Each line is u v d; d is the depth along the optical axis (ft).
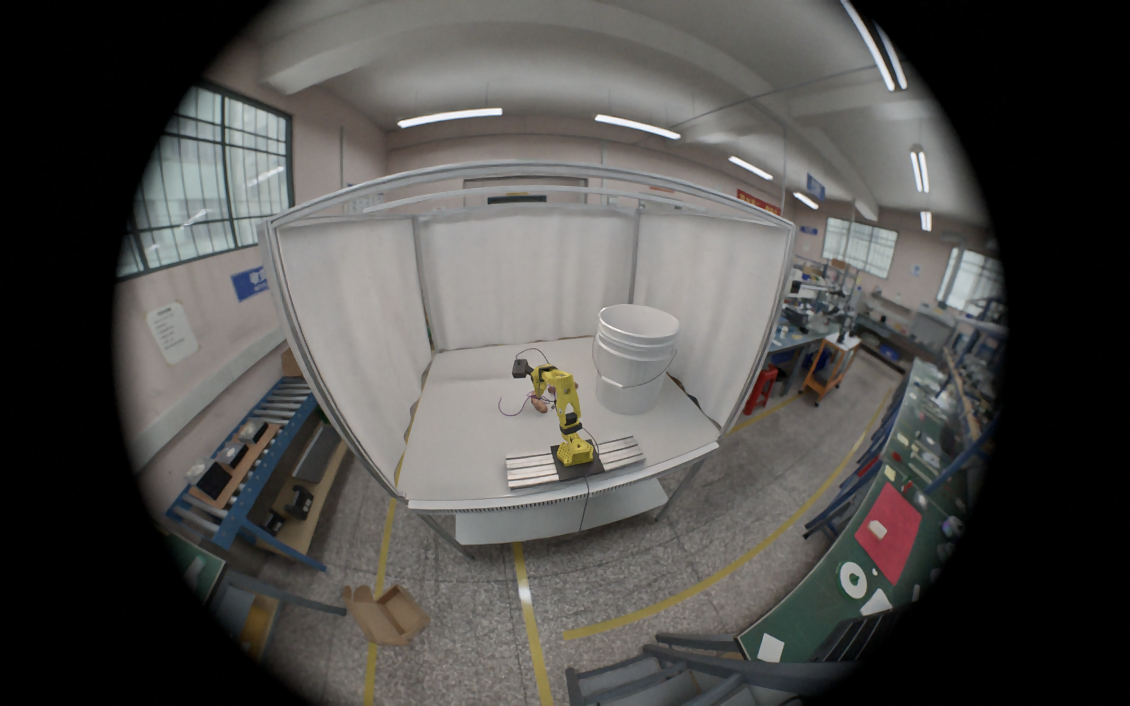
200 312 1.422
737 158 8.385
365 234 1.861
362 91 3.947
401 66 3.508
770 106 3.640
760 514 3.354
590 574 2.951
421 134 8.414
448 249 3.710
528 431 2.812
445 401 3.204
